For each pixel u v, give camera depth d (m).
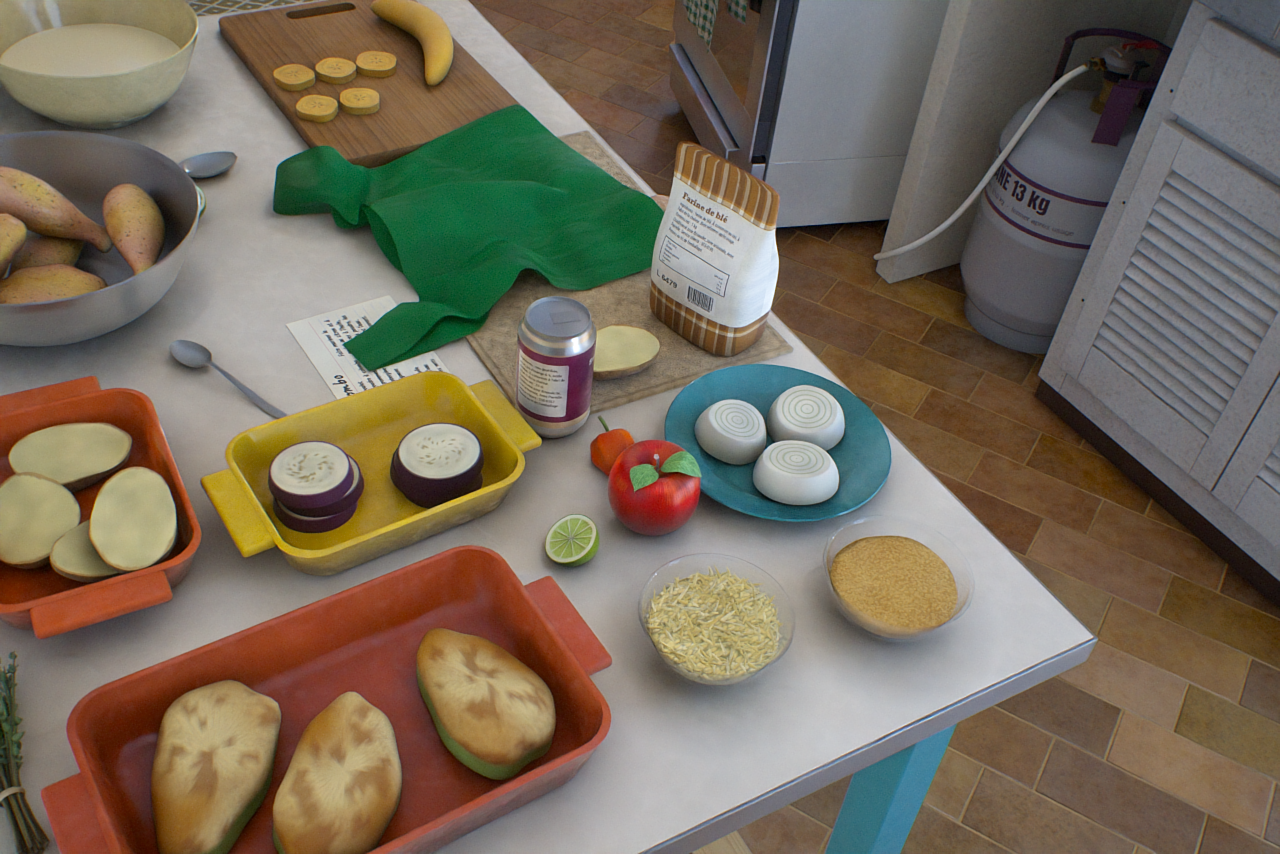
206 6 3.312
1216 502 2.165
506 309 1.259
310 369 1.175
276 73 1.503
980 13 2.326
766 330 1.272
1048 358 2.402
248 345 1.191
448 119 1.483
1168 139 2.020
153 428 1.042
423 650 0.911
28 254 1.187
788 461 1.092
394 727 0.900
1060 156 2.294
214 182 1.378
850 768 0.940
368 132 1.446
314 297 1.252
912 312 2.643
